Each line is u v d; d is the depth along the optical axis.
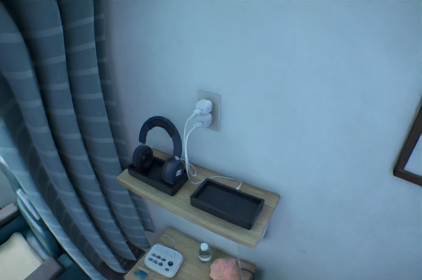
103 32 0.679
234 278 0.859
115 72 0.795
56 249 0.985
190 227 1.113
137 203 1.210
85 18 0.536
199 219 0.649
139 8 0.596
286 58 0.499
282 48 0.490
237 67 0.571
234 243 1.007
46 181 0.719
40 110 0.506
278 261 0.933
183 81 0.673
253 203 0.684
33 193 0.570
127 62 0.739
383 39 0.349
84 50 0.603
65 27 0.566
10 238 1.093
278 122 0.598
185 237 1.169
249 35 0.509
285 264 0.923
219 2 0.491
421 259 0.555
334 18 0.387
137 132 0.912
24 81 0.445
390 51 0.354
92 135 0.806
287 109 0.567
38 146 0.598
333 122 0.521
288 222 0.773
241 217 0.643
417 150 0.408
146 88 0.760
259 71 0.549
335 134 0.534
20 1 0.428
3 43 0.387
